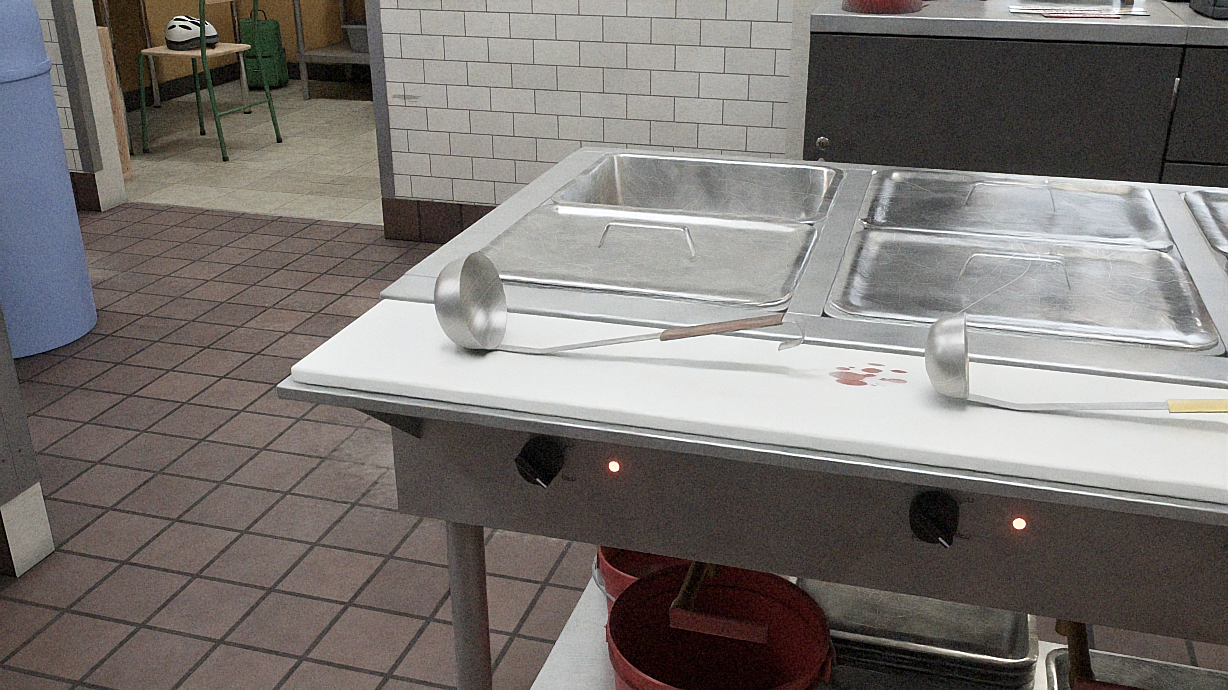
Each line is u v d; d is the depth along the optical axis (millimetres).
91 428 2739
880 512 1016
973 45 2583
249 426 2746
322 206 4476
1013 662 1423
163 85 6399
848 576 1050
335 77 6958
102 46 4637
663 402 863
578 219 1288
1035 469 778
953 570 1017
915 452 799
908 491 1001
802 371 914
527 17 3645
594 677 1619
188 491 2465
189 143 5473
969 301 1047
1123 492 767
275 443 2666
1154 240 1201
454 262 931
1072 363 922
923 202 1347
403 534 2305
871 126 2714
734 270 1128
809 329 990
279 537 2297
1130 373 908
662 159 1549
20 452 2141
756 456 826
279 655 1957
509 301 1055
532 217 1284
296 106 6278
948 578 1022
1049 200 1353
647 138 3683
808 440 818
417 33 3771
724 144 3619
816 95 2723
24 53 2947
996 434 814
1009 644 1578
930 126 2676
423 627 2027
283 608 2079
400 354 948
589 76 3660
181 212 4407
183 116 6046
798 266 1127
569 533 1121
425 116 3876
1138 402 828
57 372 3038
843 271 1113
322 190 4691
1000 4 2805
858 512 1023
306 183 4793
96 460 2593
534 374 911
